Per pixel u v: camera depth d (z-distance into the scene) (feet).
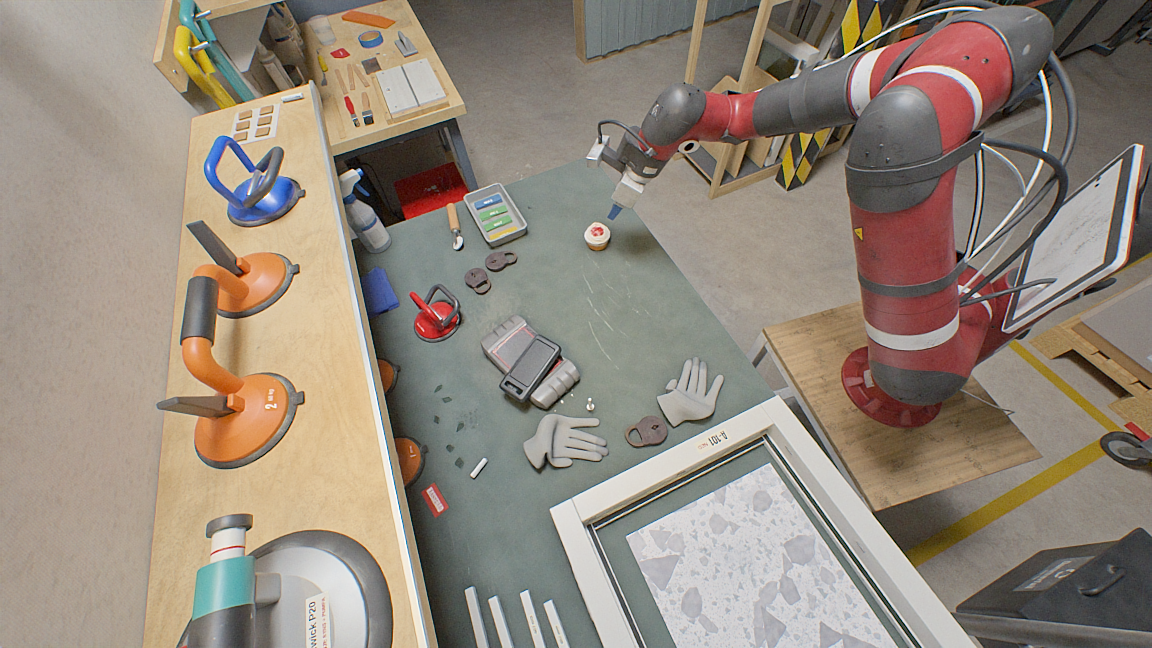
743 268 6.935
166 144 2.388
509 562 2.474
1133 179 1.732
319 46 5.799
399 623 1.227
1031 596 3.806
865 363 3.207
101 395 1.438
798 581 2.315
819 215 7.410
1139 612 3.510
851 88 1.904
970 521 4.829
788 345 3.464
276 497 1.442
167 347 1.800
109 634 1.183
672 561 2.409
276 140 2.561
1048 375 5.635
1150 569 3.653
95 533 1.251
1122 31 8.833
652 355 3.106
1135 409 5.132
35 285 1.374
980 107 1.384
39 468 1.182
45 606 1.075
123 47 2.366
